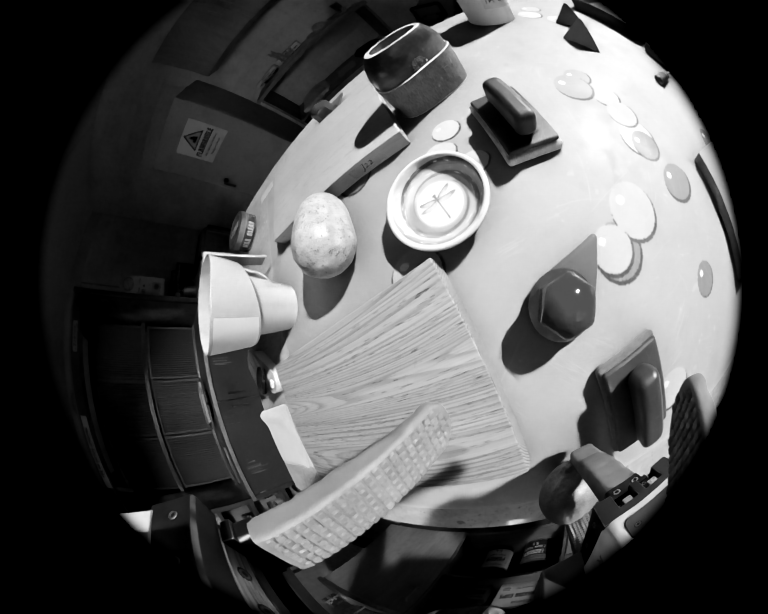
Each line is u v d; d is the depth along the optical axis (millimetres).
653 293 77
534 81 127
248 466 882
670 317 62
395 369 181
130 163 744
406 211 200
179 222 1759
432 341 164
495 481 130
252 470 883
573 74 95
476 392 140
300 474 307
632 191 86
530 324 141
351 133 242
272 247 380
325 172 262
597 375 97
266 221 417
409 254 207
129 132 503
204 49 371
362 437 196
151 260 1386
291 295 305
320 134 288
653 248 77
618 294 99
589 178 112
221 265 209
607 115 85
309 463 283
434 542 660
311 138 304
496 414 128
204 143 931
